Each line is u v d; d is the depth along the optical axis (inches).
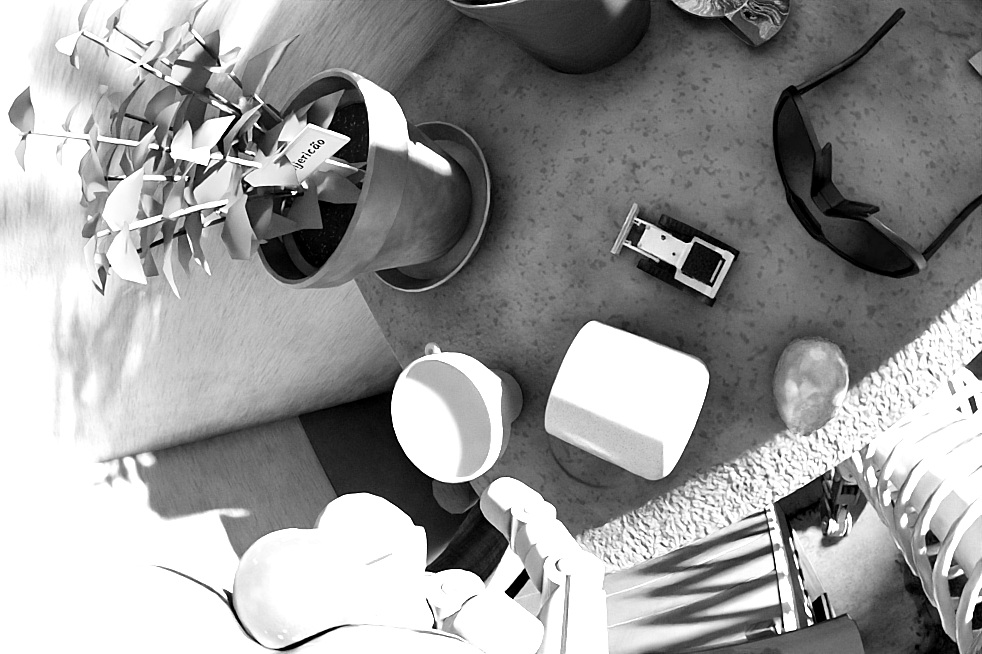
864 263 6.66
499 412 9.26
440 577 3.62
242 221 5.96
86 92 6.63
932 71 4.84
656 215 9.76
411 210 9.56
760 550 20.20
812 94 7.03
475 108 12.49
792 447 8.14
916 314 6.19
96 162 4.25
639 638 19.91
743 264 8.66
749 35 7.25
